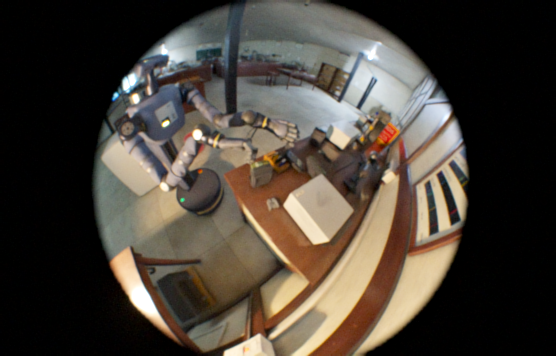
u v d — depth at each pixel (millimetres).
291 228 483
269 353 111
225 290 841
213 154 1680
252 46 7547
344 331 113
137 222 861
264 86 4126
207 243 1050
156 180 367
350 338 86
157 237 892
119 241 596
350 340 81
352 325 116
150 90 256
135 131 255
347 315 153
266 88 3975
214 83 3827
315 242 433
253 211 491
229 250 1071
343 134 787
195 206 983
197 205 993
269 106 2935
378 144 1228
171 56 4614
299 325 224
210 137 354
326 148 843
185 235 1022
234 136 1984
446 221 101
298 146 781
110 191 805
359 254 373
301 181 626
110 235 533
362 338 72
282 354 120
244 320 403
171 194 1206
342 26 1066
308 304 294
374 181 778
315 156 762
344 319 146
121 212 793
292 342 159
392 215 370
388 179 629
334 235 375
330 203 434
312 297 339
